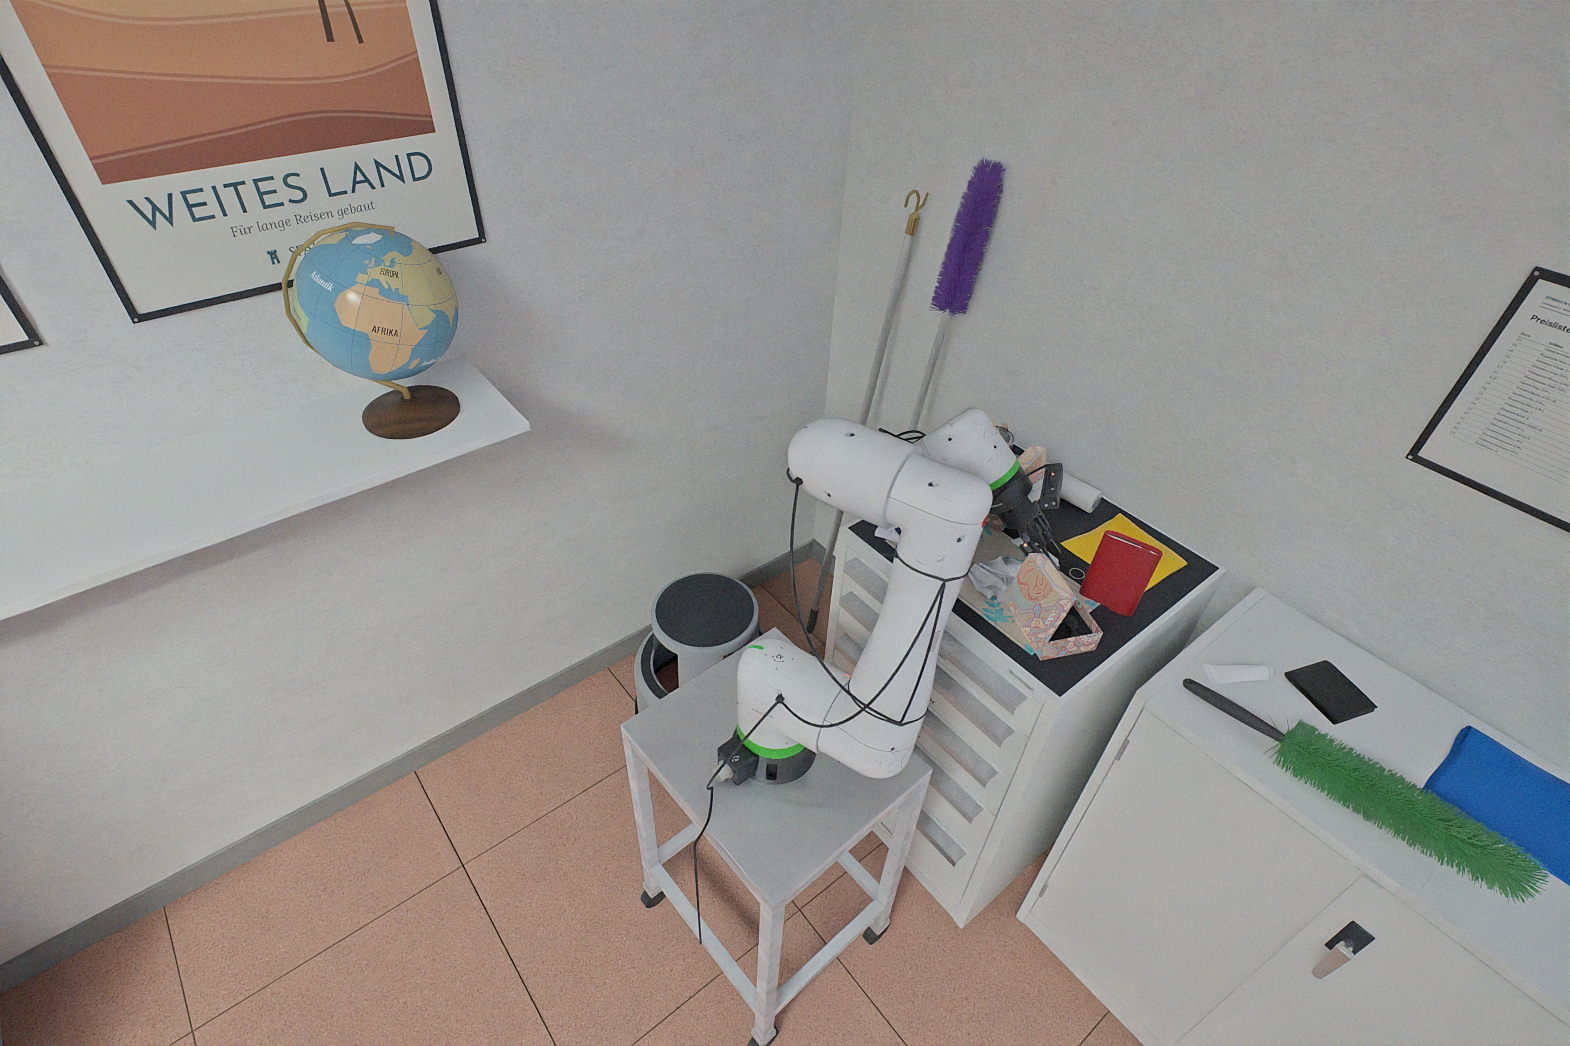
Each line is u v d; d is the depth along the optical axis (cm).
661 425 211.6
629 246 176.9
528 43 142.2
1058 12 146.9
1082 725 155.1
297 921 191.2
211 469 135.4
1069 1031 179.2
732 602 214.6
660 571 243.7
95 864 176.4
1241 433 150.8
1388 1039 125.7
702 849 207.8
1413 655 142.1
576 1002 180.3
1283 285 135.3
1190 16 130.5
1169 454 164.2
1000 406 194.6
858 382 233.3
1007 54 157.8
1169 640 163.7
